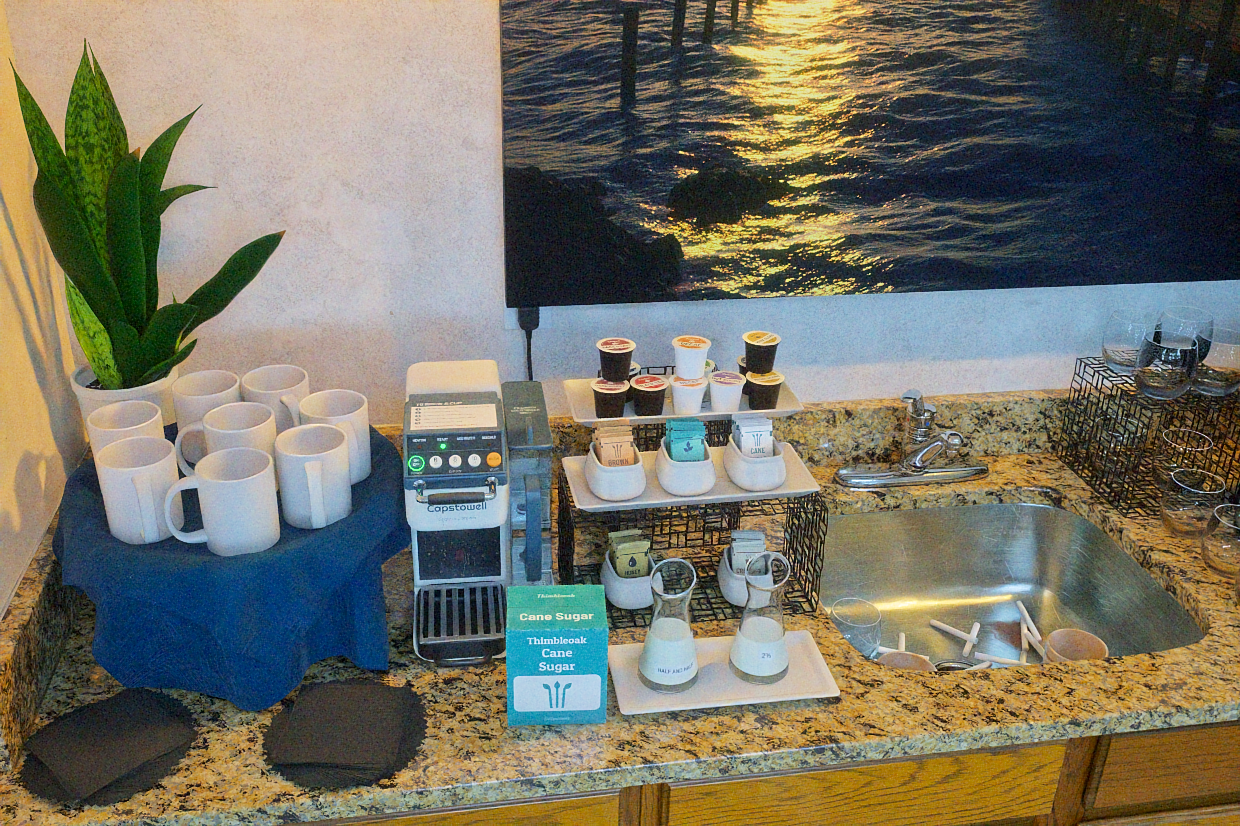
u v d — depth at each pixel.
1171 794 1.430
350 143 1.533
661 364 1.754
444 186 1.580
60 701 1.301
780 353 1.781
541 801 1.256
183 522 1.325
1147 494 1.792
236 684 1.266
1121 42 1.620
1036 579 1.866
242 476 1.310
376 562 1.338
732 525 1.652
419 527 1.317
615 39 1.498
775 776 1.300
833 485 1.796
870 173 1.639
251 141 1.510
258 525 1.263
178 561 1.227
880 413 1.824
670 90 1.539
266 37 1.459
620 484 1.396
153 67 1.451
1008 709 1.329
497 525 1.333
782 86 1.563
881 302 1.773
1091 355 1.882
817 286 1.701
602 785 1.235
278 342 1.634
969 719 1.312
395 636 1.424
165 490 1.279
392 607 1.478
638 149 1.566
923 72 1.589
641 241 1.623
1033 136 1.658
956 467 1.822
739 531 1.517
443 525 1.318
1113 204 1.728
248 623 1.231
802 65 1.556
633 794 1.299
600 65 1.509
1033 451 1.908
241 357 1.634
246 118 1.497
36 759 1.215
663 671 1.317
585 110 1.530
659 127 1.558
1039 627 1.805
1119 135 1.681
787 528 1.722
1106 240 1.752
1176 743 1.391
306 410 1.421
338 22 1.466
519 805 1.252
